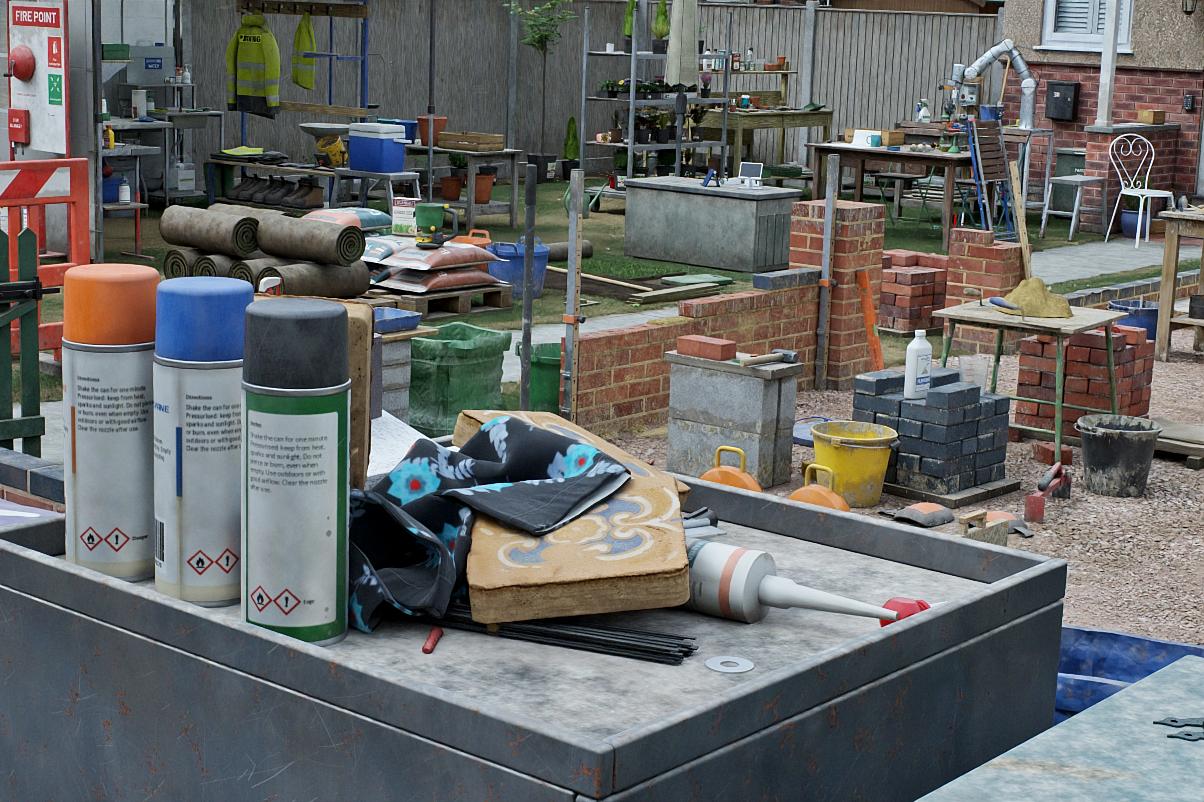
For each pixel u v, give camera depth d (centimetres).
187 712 123.0
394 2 1860.5
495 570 127.0
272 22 1752.5
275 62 1552.0
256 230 1091.9
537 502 134.6
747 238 1355.2
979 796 109.9
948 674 128.7
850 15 1966.9
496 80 1982.3
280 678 116.9
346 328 122.2
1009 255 1072.2
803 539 153.0
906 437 752.6
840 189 1931.4
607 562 126.7
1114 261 1510.9
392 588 128.4
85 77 1254.0
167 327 128.0
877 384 759.8
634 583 125.4
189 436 128.6
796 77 2016.4
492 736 106.2
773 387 754.9
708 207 1373.0
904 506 743.4
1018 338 1094.3
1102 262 1502.0
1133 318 1086.3
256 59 1560.8
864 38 1959.9
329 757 114.9
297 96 1786.9
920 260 1151.0
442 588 126.3
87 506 134.5
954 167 1522.4
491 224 1601.0
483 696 116.2
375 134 1457.5
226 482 129.7
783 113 1835.6
